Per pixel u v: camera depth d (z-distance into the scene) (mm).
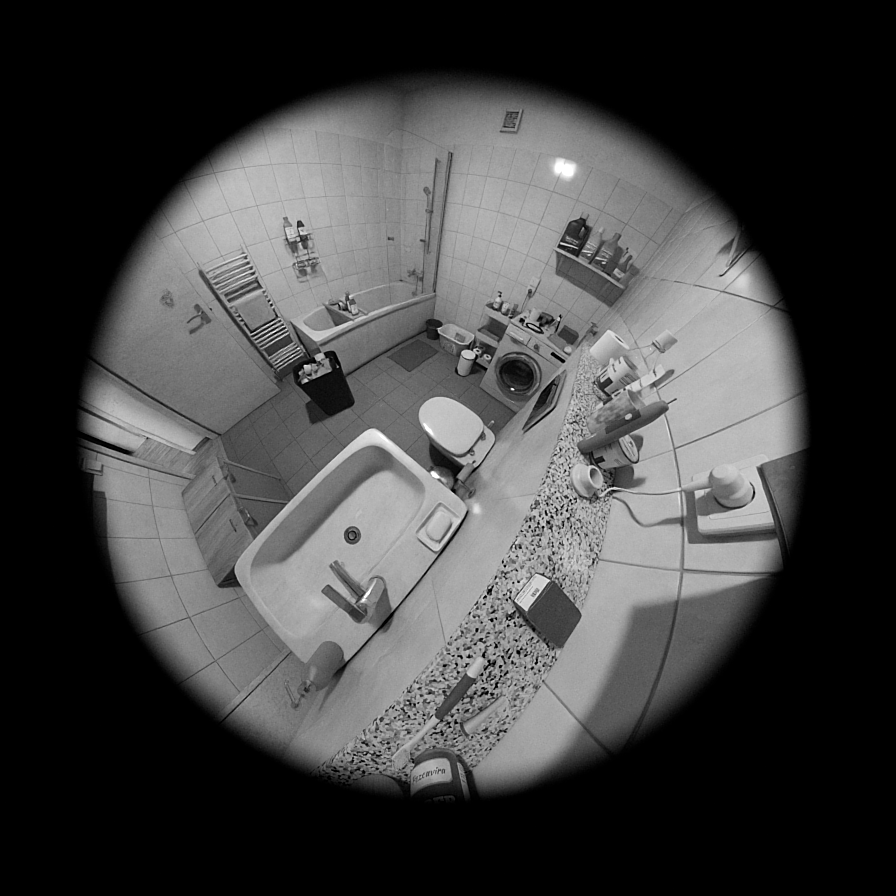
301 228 727
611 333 411
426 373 1854
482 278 1401
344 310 1341
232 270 600
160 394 513
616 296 834
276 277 892
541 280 1114
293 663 219
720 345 116
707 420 123
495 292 1440
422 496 523
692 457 130
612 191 382
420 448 1442
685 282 217
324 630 269
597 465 255
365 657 223
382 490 589
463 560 283
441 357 2023
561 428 296
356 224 1027
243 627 314
